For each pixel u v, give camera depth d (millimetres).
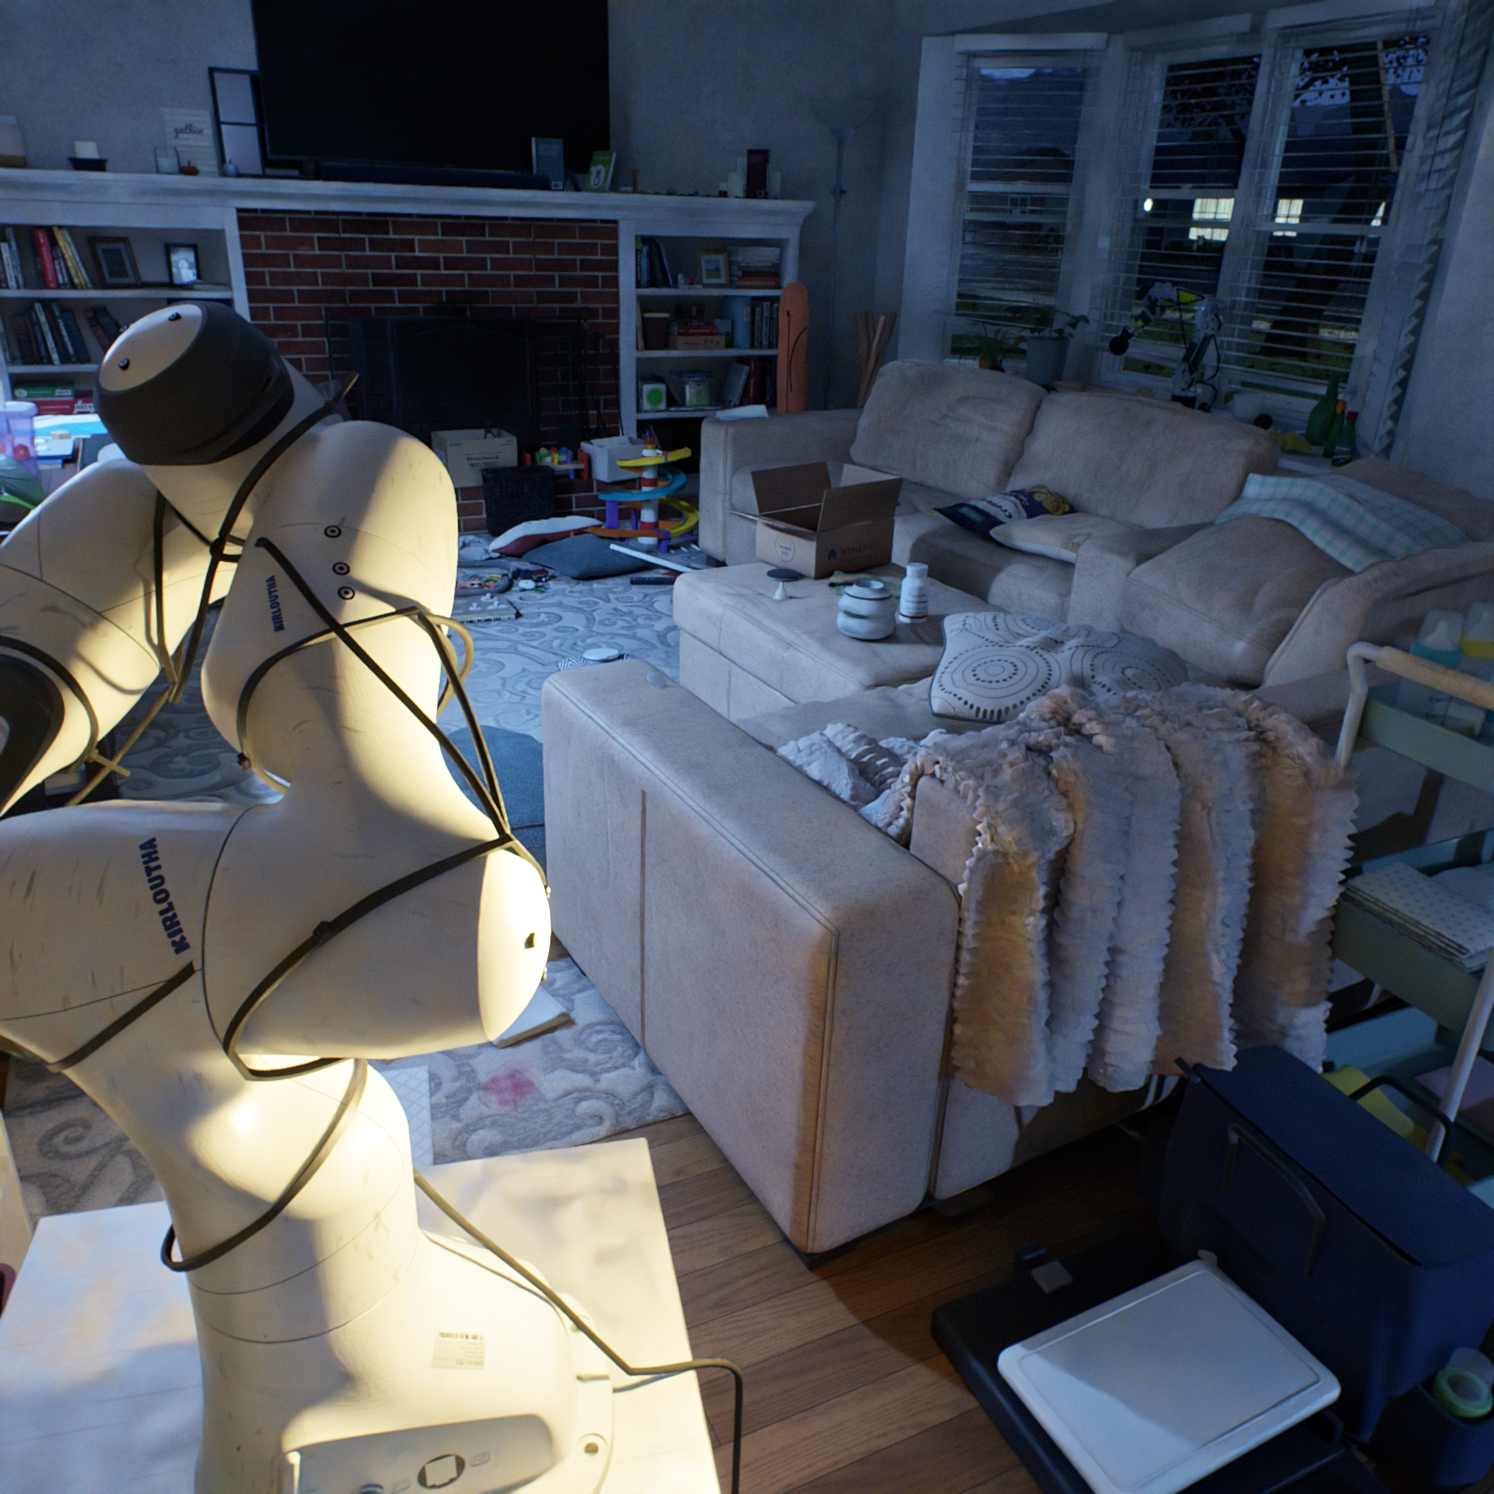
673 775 1753
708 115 5752
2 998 496
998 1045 1531
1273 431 4383
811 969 1453
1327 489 2688
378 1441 599
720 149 5835
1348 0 4431
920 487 4373
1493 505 2791
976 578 3485
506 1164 873
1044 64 5704
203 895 491
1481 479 3650
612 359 5670
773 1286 1662
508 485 5156
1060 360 5661
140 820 515
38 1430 678
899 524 3821
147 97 4806
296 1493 588
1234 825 1656
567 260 5446
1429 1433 1396
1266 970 1745
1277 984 1724
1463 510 2748
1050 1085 1552
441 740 537
